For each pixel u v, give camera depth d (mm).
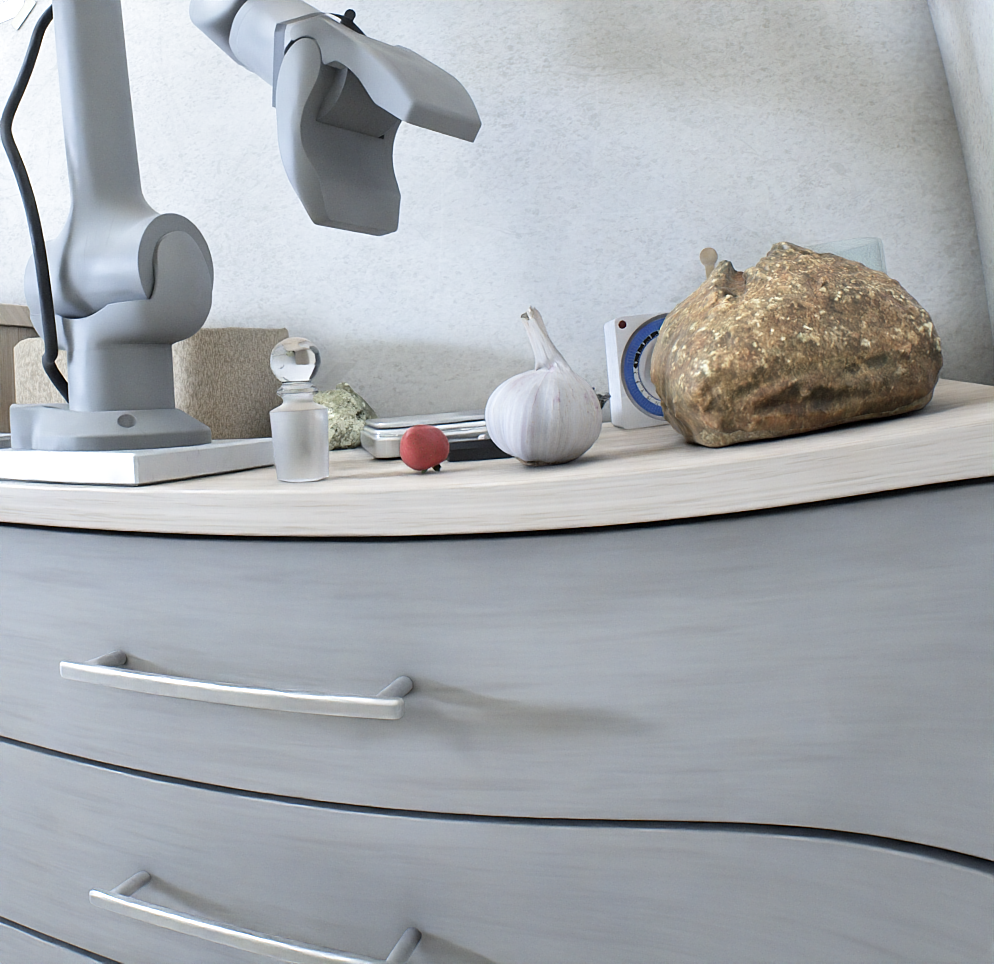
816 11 671
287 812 399
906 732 281
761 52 691
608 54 755
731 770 309
